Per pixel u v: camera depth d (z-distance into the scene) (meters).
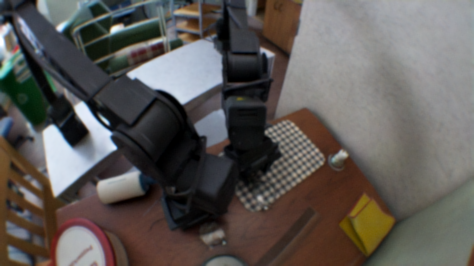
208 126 1.302
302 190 0.426
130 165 1.365
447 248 0.125
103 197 0.342
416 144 0.304
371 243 0.323
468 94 0.156
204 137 0.242
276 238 0.361
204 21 2.394
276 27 2.250
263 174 0.443
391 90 0.328
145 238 0.342
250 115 0.274
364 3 0.289
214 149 0.479
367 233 0.334
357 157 0.488
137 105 0.177
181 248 0.339
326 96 0.522
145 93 0.185
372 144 0.426
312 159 0.473
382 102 0.361
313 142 0.507
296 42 0.540
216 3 3.404
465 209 0.140
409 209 0.348
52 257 0.216
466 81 0.153
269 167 0.424
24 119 1.571
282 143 0.497
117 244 0.298
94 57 0.995
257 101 0.281
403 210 0.367
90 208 0.360
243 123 0.278
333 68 0.458
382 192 0.429
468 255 0.071
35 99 1.338
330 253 0.339
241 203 0.404
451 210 0.183
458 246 0.103
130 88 0.180
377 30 0.297
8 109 1.682
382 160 0.408
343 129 0.507
